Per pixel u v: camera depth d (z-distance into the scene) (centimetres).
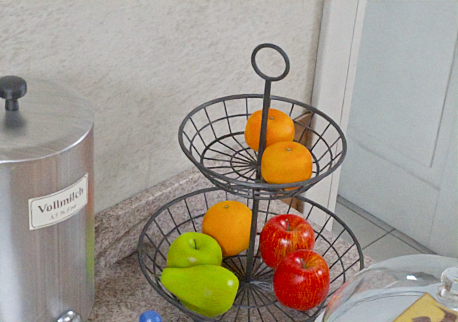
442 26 273.0
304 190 133.9
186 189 156.3
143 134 147.7
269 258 149.3
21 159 101.4
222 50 151.5
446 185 289.9
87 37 132.2
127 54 138.5
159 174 154.0
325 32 164.9
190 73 148.9
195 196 158.6
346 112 178.8
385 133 299.9
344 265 155.2
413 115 290.3
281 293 143.2
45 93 109.7
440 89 280.6
